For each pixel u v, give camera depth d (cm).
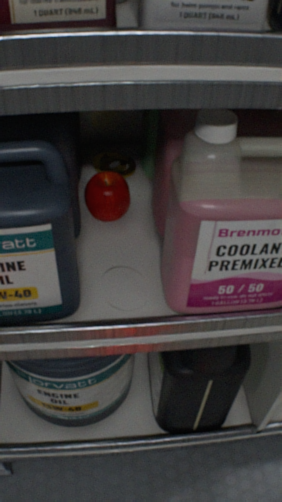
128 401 105.1
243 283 63.1
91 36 34.3
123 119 92.4
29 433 98.8
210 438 98.3
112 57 35.8
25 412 102.0
